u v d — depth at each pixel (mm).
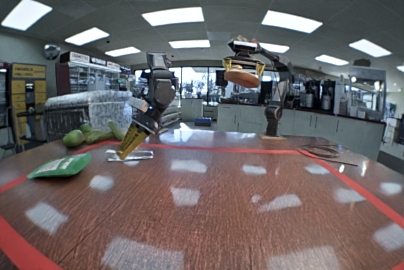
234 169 418
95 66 4003
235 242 181
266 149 599
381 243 107
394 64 2181
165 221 219
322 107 1820
